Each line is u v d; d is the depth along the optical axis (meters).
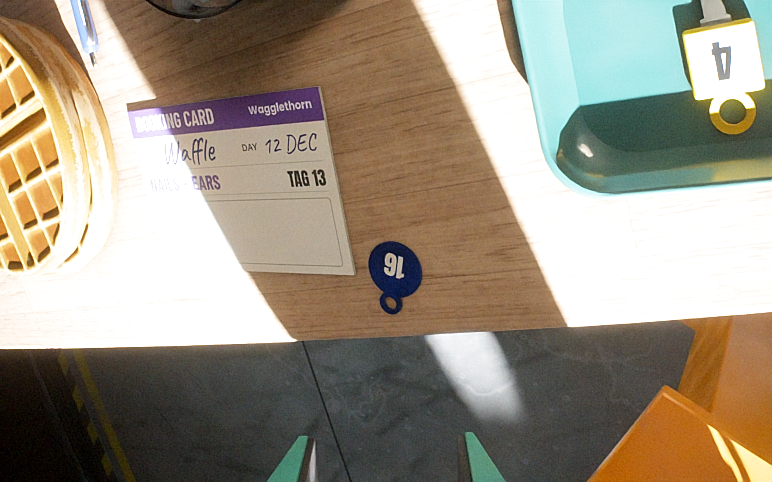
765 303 0.295
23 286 0.544
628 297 0.322
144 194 0.445
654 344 1.270
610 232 0.317
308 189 0.382
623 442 0.480
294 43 0.361
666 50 0.280
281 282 0.414
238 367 1.780
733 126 0.273
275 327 0.427
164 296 0.465
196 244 0.433
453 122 0.335
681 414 0.454
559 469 1.443
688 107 0.282
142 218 0.452
